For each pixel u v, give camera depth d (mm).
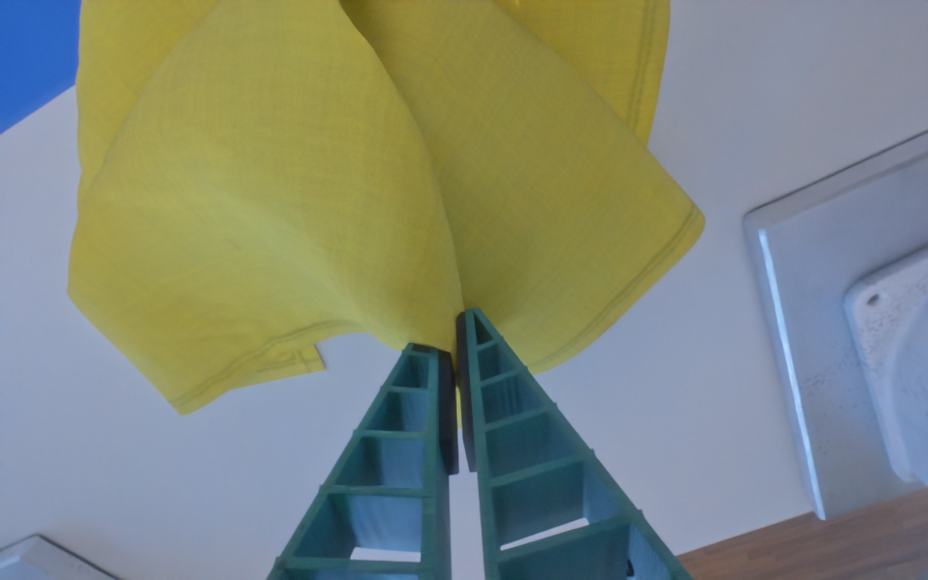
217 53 97
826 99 142
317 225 94
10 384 176
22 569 213
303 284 145
